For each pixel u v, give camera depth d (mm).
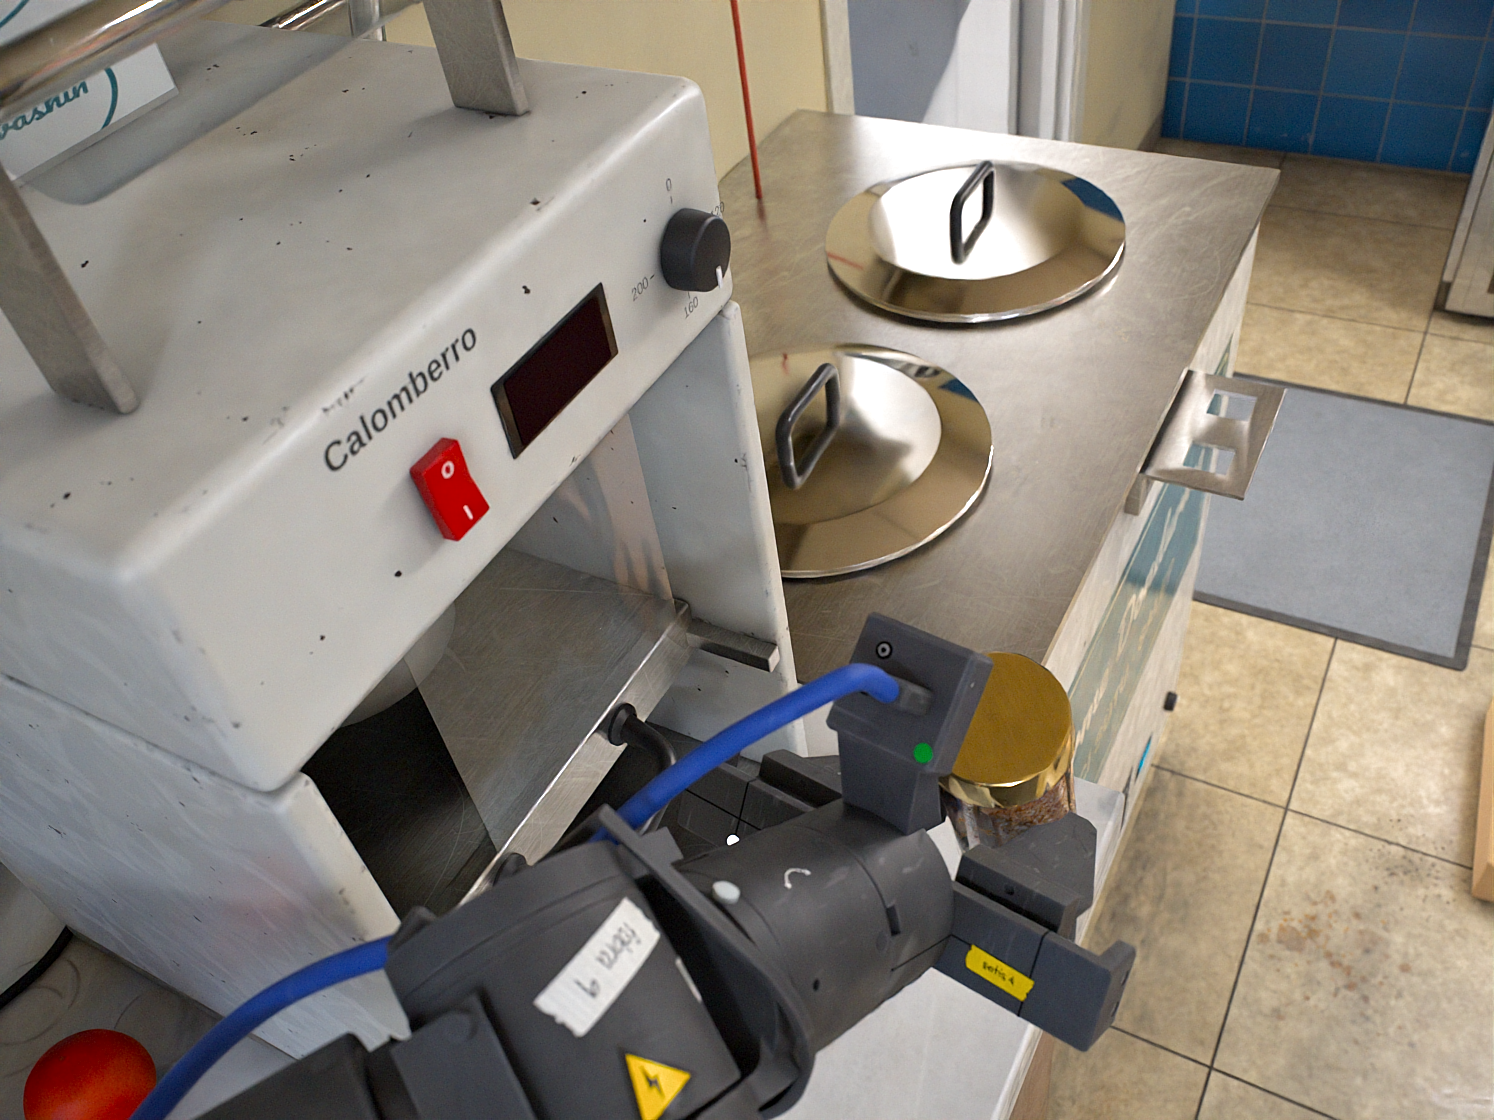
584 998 253
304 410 311
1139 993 1560
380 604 350
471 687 603
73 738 389
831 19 1421
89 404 322
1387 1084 1450
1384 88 2774
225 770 333
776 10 1325
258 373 323
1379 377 2348
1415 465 2162
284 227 379
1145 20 2671
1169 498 1175
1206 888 1651
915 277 1087
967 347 1041
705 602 618
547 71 440
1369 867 1645
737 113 1310
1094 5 2320
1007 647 805
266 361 327
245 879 405
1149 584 1210
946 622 826
